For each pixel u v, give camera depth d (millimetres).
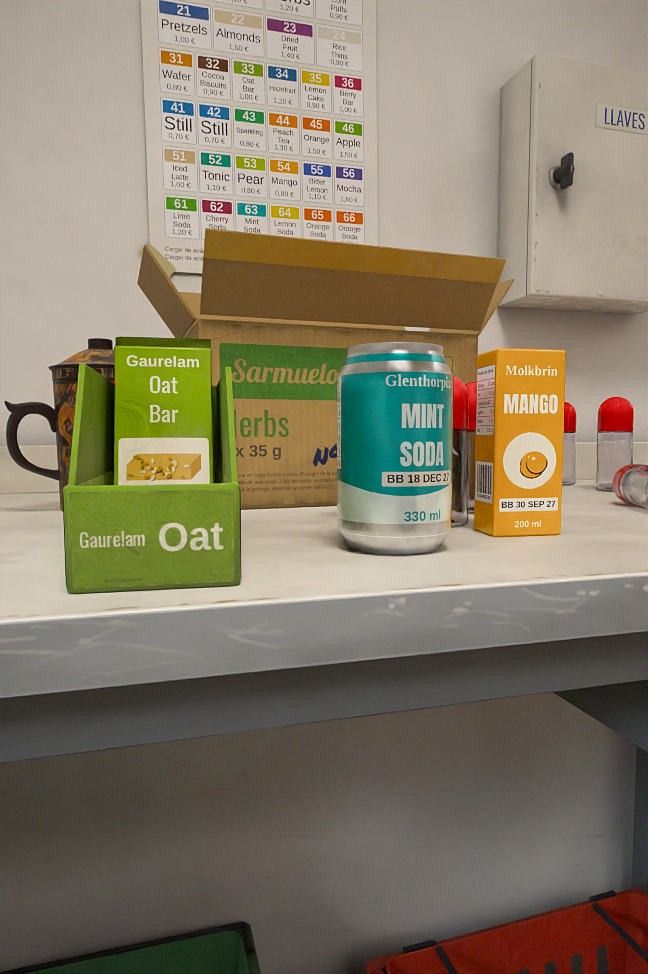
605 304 890
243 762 854
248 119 788
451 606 269
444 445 343
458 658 312
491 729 956
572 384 949
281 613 249
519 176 840
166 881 838
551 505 408
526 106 821
